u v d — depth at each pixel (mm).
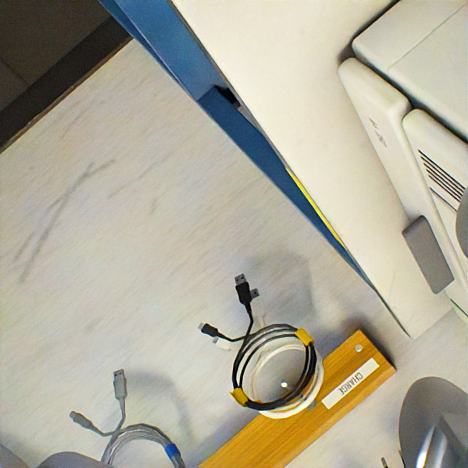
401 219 620
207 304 1014
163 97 1229
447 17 440
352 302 929
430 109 422
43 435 1026
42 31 1320
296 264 986
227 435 917
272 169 896
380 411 855
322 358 912
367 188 571
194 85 981
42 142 1301
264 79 453
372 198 582
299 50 453
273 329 957
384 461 773
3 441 1049
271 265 1001
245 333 971
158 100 1230
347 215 579
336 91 491
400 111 430
